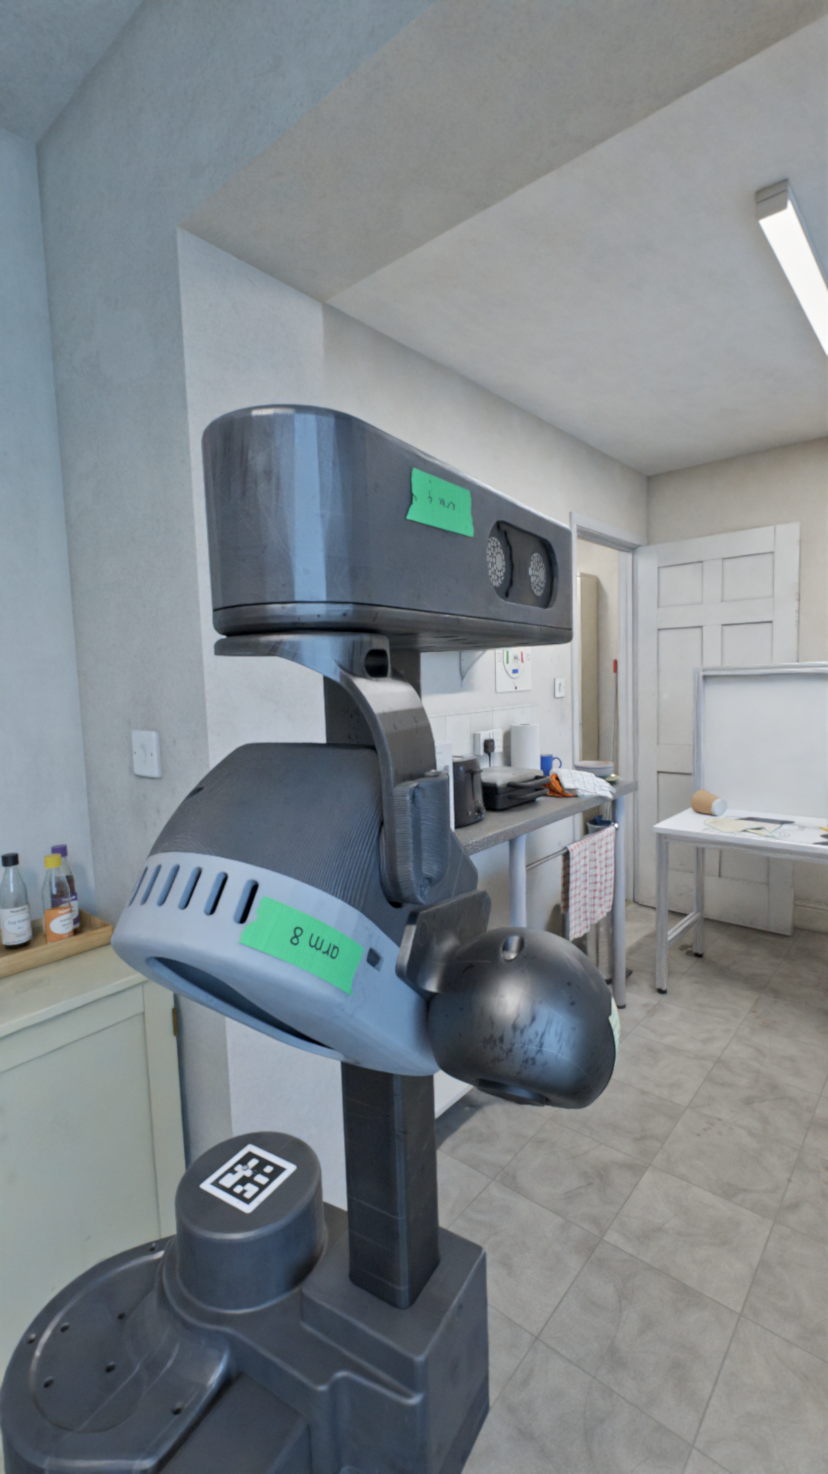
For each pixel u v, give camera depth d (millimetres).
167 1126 1194
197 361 1066
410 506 176
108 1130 1118
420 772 168
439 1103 1856
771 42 760
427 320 1994
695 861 3062
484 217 1552
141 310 1115
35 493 1324
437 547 188
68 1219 1072
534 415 2759
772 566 3203
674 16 726
